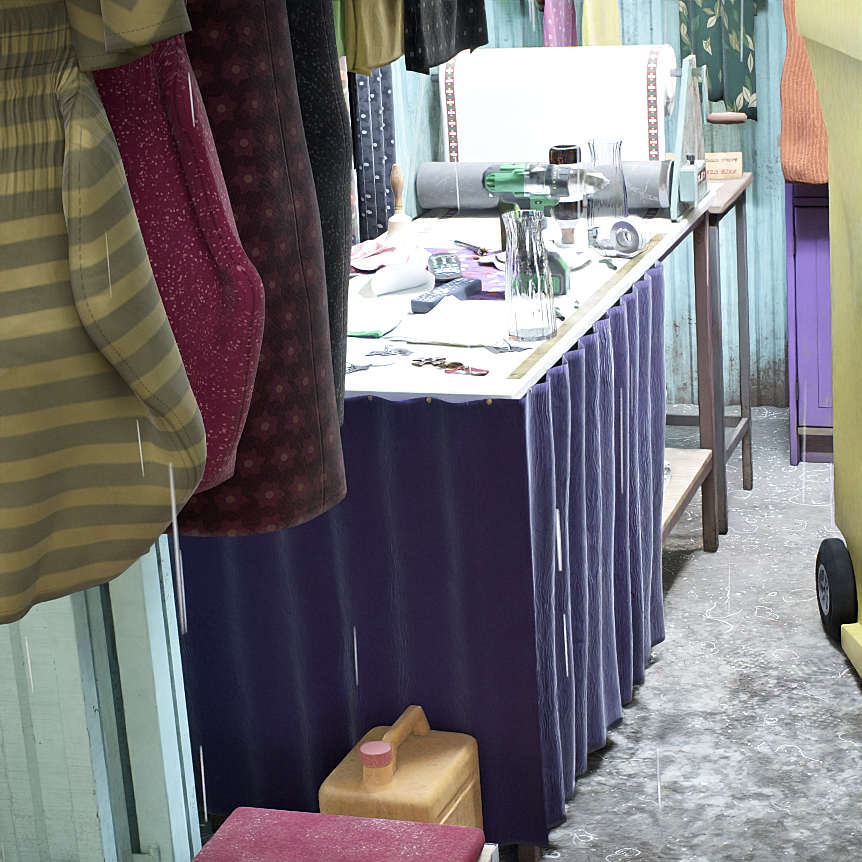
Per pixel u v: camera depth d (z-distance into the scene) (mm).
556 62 4398
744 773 3724
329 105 2590
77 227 1959
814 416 5225
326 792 3209
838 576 4143
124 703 3024
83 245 1963
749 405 5066
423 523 3308
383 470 3300
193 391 2248
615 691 3825
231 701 3537
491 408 3216
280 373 2441
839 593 4139
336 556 3383
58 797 2989
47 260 1986
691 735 3881
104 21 1948
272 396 2438
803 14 4031
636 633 3968
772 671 4124
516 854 3504
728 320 5728
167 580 3030
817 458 5287
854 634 4045
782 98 4907
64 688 2908
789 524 4890
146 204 2179
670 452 4679
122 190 1993
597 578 3660
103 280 1970
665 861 3448
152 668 2992
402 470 3274
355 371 3380
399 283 3849
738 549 4761
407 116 5691
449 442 3233
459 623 3324
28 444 2008
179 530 2472
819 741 3823
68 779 2976
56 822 3003
